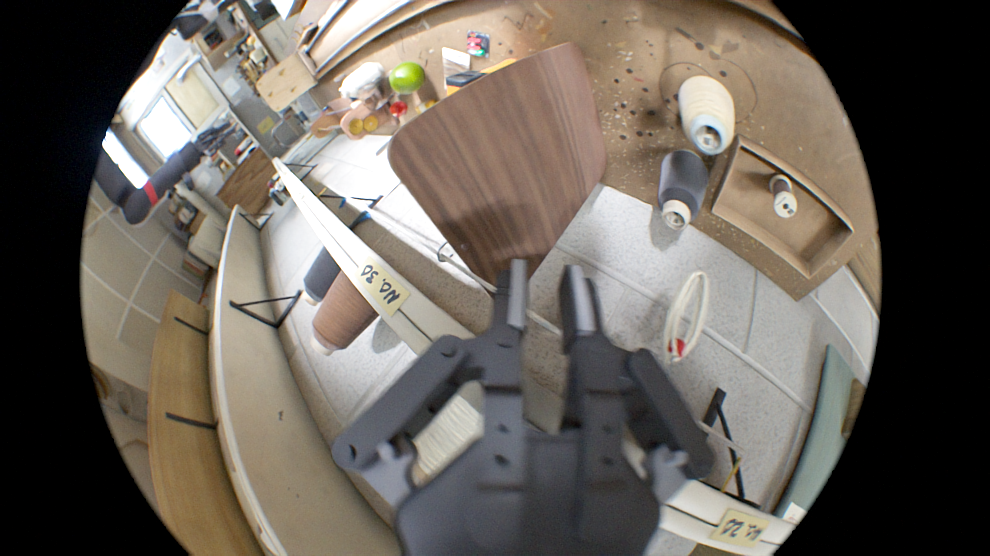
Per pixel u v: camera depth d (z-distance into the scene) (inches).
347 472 9.49
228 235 18.26
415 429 2.75
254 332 12.75
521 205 8.41
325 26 10.95
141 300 13.77
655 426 2.31
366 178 23.10
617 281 10.99
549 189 9.19
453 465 2.09
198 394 13.80
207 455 9.08
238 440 5.25
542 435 2.30
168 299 16.10
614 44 6.00
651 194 11.58
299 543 3.25
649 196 11.81
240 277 15.74
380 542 5.97
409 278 14.61
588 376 2.69
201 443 9.42
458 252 7.29
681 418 2.08
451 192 6.31
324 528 4.85
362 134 21.02
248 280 16.91
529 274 10.38
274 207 32.28
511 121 6.63
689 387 7.50
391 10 8.17
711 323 8.31
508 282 4.07
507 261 9.02
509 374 2.78
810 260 3.98
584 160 10.31
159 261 23.58
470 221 7.14
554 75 6.93
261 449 6.07
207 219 39.01
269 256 23.49
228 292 12.50
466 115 5.58
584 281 3.85
